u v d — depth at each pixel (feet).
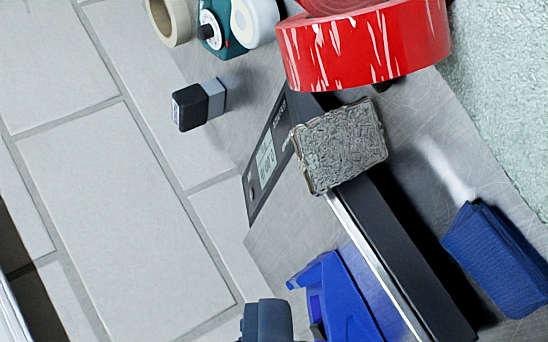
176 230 3.085
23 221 2.901
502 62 1.467
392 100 1.892
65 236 2.926
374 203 2.046
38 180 3.002
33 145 3.067
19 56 3.247
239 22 2.290
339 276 2.044
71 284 2.849
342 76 1.365
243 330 0.405
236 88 2.855
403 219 2.099
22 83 3.189
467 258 1.818
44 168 3.034
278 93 2.517
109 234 2.986
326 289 2.020
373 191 2.067
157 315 2.889
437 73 1.675
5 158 3.003
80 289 2.851
